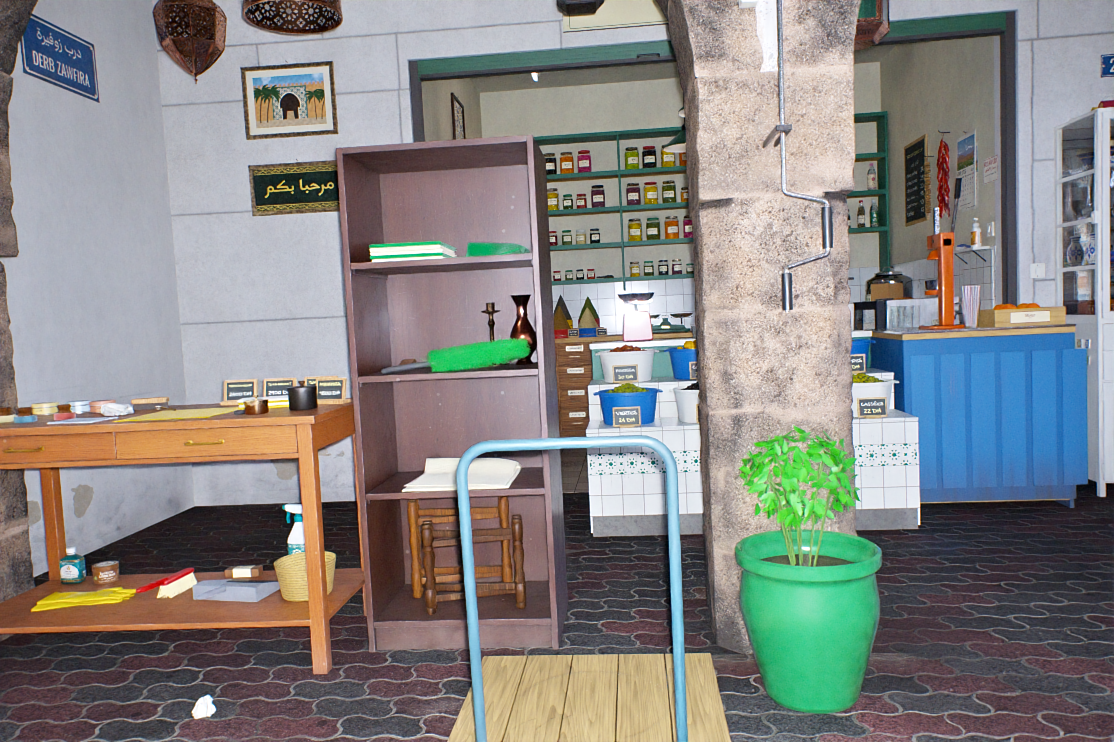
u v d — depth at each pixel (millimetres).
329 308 5067
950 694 2264
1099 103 4276
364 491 2703
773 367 2513
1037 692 2258
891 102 6814
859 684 2202
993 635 2646
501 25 4861
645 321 4670
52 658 2853
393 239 3030
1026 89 4645
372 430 2806
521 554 2772
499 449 1587
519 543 2769
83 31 4373
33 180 3952
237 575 3075
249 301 5107
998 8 4628
